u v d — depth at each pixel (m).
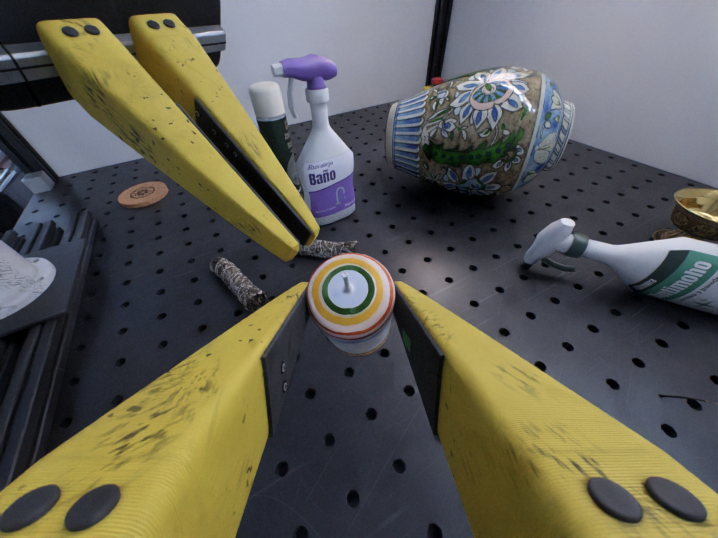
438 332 0.073
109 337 0.368
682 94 0.535
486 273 0.415
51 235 0.503
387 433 0.274
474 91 0.419
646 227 0.470
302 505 0.239
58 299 0.371
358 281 0.115
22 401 0.283
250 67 0.763
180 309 0.395
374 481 0.248
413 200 0.562
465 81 0.435
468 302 0.379
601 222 0.485
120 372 0.332
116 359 0.345
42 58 0.100
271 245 0.115
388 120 0.504
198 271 0.447
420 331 0.080
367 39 0.857
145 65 0.120
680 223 0.406
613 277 0.398
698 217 0.378
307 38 0.783
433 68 0.987
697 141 0.540
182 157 0.101
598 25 0.602
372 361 0.327
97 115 0.110
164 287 0.426
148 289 0.425
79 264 0.422
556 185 0.575
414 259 0.443
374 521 0.230
